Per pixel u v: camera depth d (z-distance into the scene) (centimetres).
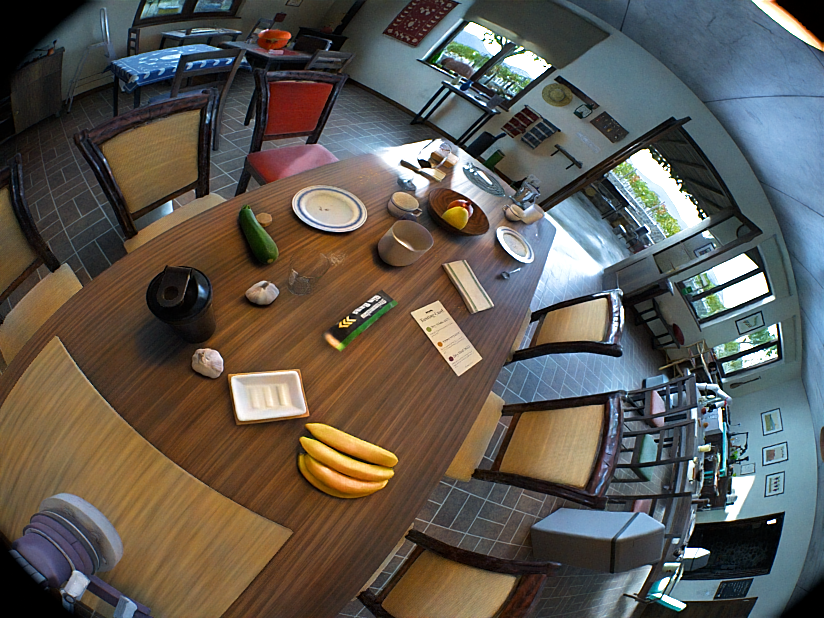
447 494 123.4
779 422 237.7
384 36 211.0
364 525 40.3
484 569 42.6
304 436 44.3
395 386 58.3
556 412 88.1
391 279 70.3
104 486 17.9
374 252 71.3
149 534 17.9
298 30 194.5
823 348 132.7
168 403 33.7
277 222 59.9
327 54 113.0
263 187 61.5
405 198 80.9
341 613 59.5
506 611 28.8
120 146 33.3
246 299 49.4
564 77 195.8
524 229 122.7
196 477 30.3
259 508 33.2
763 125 72.9
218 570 20.6
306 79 78.9
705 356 364.6
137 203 52.1
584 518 124.4
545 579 34.4
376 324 62.6
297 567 29.1
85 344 27.1
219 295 46.6
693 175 376.7
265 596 21.5
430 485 51.1
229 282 48.7
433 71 244.2
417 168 100.1
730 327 304.3
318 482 38.7
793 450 169.6
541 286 255.2
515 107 251.8
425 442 55.5
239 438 38.0
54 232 59.6
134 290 36.5
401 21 184.5
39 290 32.3
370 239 72.5
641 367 323.3
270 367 46.8
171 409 33.5
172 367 36.6
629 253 570.2
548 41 161.6
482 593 35.6
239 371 43.4
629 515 107.4
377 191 82.8
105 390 27.1
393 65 249.6
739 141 133.0
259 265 53.6
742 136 119.3
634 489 211.4
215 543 24.1
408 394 58.9
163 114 38.4
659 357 392.3
